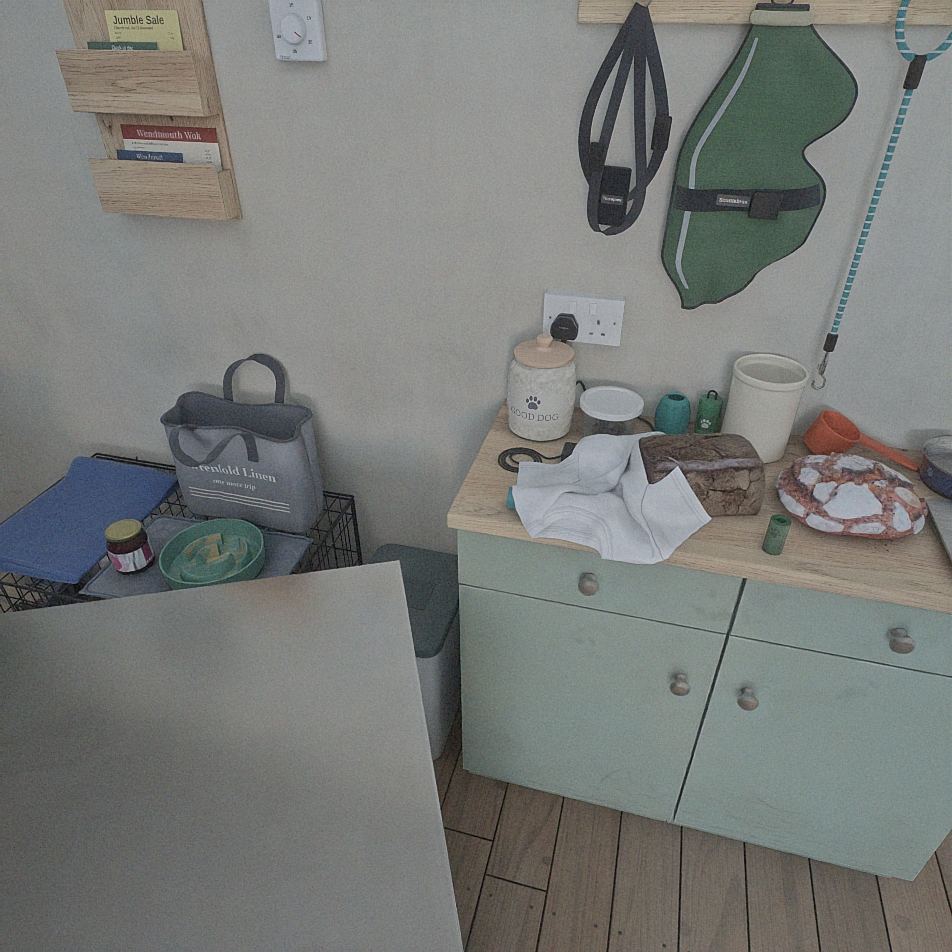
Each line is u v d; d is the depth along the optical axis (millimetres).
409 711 860
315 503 1573
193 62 1172
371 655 934
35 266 1583
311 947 644
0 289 1649
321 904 675
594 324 1270
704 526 1087
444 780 1642
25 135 1403
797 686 1150
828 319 1189
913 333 1165
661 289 1236
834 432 1194
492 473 1211
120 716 854
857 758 1206
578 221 1209
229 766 798
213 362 1600
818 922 1386
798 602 1054
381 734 833
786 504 1088
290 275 1420
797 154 1013
